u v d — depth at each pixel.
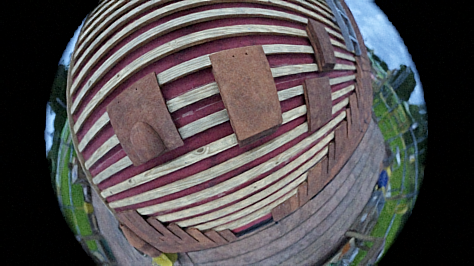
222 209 0.523
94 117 0.200
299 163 0.559
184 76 0.305
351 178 1.080
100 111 0.212
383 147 1.217
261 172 0.484
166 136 0.307
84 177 0.498
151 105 0.264
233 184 0.458
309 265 0.569
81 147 0.165
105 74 0.180
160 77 0.258
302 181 0.690
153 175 0.339
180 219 0.481
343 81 0.513
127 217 0.327
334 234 0.749
